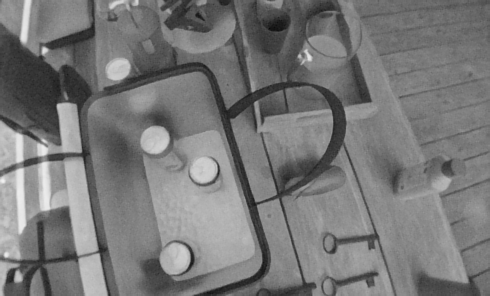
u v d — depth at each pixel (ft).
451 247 2.034
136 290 1.340
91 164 1.288
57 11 3.481
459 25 5.749
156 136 1.744
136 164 2.026
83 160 1.339
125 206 1.568
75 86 2.933
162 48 2.107
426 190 1.758
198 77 1.518
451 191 4.664
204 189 1.915
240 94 2.392
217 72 2.452
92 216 1.352
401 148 2.266
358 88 2.382
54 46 3.613
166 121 1.933
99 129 1.495
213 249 2.007
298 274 1.981
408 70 5.362
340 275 1.979
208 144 2.237
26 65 2.455
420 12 5.815
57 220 2.325
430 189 1.717
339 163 2.221
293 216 2.099
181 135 2.211
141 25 1.852
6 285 1.751
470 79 5.338
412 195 1.936
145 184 2.087
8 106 2.259
